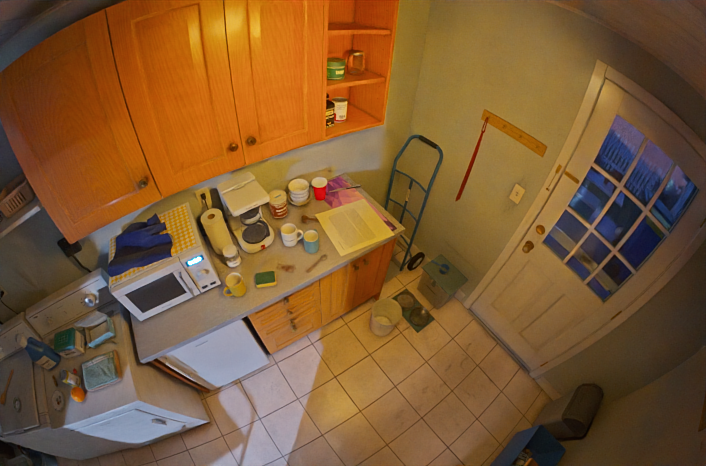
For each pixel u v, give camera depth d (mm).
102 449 900
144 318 1037
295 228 1401
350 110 1414
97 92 527
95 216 737
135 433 946
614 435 704
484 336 1997
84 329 930
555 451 1080
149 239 998
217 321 1106
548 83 993
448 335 2016
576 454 892
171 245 1027
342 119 1291
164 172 842
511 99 1220
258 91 881
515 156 1353
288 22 756
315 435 1473
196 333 1052
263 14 690
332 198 1703
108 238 1099
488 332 2020
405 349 1939
